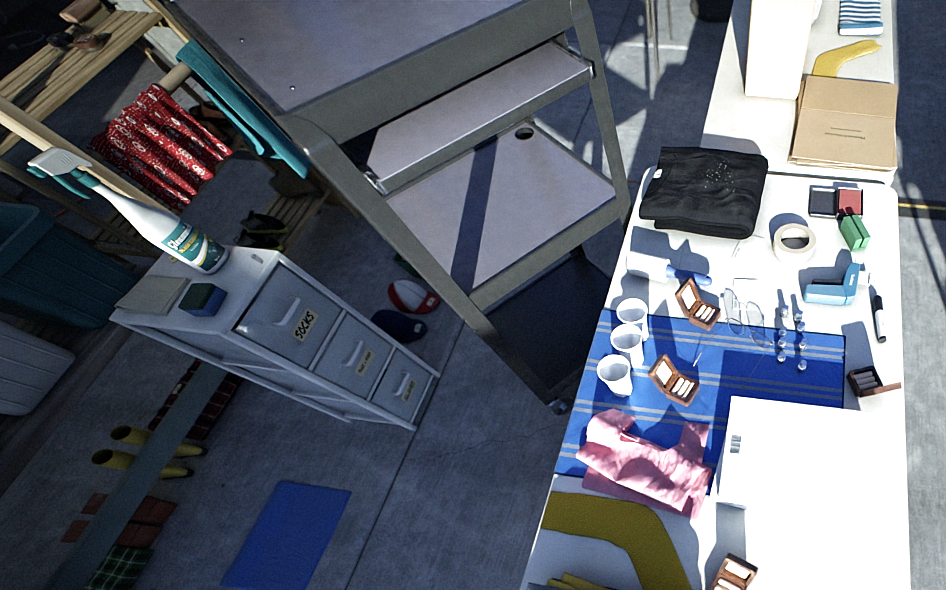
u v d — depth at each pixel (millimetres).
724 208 811
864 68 1087
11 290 1015
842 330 779
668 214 827
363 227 1930
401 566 1353
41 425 1073
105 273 1164
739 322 735
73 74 1128
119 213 1342
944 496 1416
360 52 588
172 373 1644
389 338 1361
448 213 1008
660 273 790
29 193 2047
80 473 1490
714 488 640
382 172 627
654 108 2233
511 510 1418
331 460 1496
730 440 643
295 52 590
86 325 1155
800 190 920
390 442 1519
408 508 1426
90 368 1141
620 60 2404
